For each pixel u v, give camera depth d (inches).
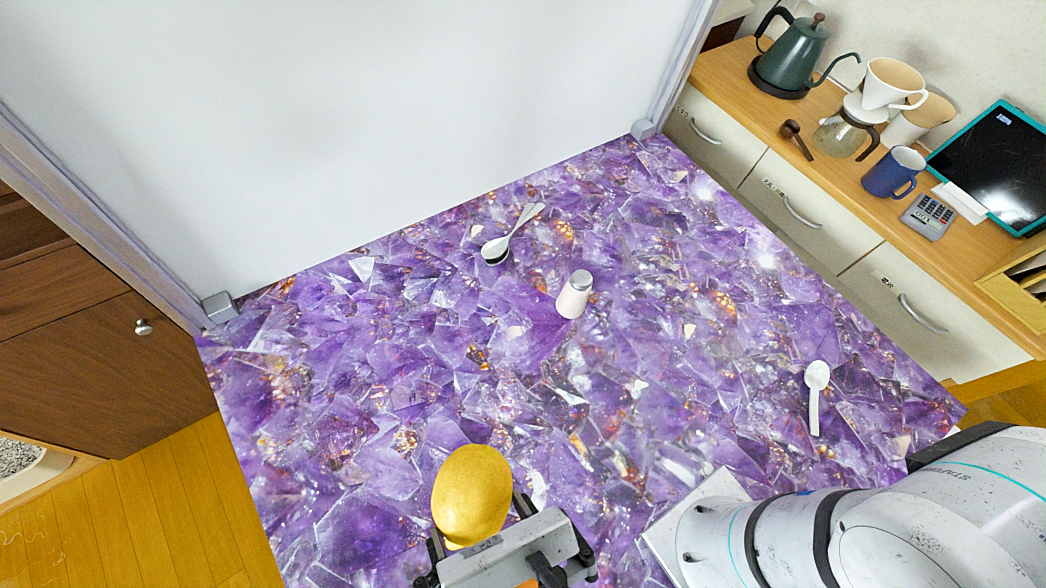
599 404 30.80
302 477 26.80
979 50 39.77
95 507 49.91
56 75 17.44
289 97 23.21
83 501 50.08
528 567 10.94
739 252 38.81
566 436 29.50
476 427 29.24
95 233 21.74
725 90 46.87
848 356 34.60
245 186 25.72
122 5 16.97
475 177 36.92
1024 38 37.35
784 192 45.64
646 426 30.34
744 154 47.40
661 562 25.84
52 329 32.98
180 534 49.40
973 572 11.50
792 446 30.60
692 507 27.07
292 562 24.65
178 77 19.77
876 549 13.57
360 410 29.08
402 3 22.78
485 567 10.89
